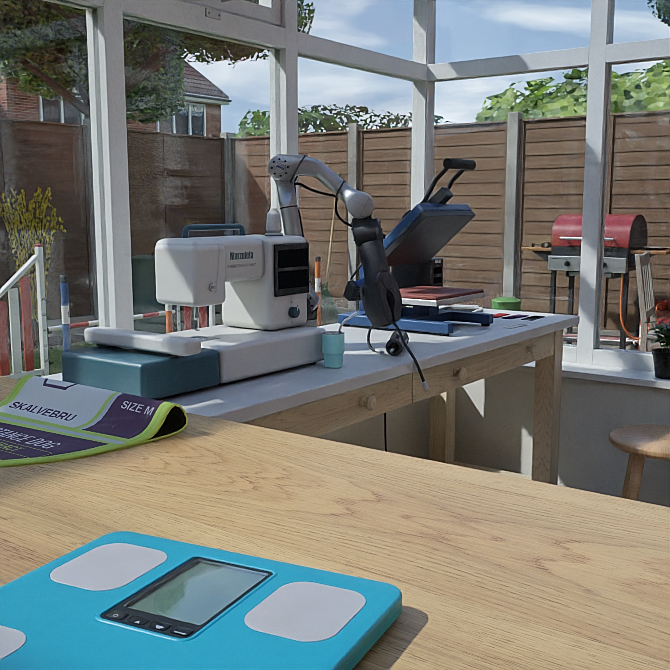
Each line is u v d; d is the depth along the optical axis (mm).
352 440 2968
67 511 764
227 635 503
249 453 944
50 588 566
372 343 2349
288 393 1718
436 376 2268
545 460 2969
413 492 814
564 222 6621
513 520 741
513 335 2528
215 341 1831
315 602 545
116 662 474
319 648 488
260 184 9291
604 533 712
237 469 886
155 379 1619
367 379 1926
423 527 725
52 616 527
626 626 554
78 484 838
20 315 7615
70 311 8034
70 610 535
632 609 577
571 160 7243
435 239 2667
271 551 675
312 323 2255
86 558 614
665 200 6833
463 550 676
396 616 551
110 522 737
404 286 2883
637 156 6921
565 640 536
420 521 739
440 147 7959
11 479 854
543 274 7513
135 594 557
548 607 580
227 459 921
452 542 693
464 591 604
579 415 3055
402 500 792
